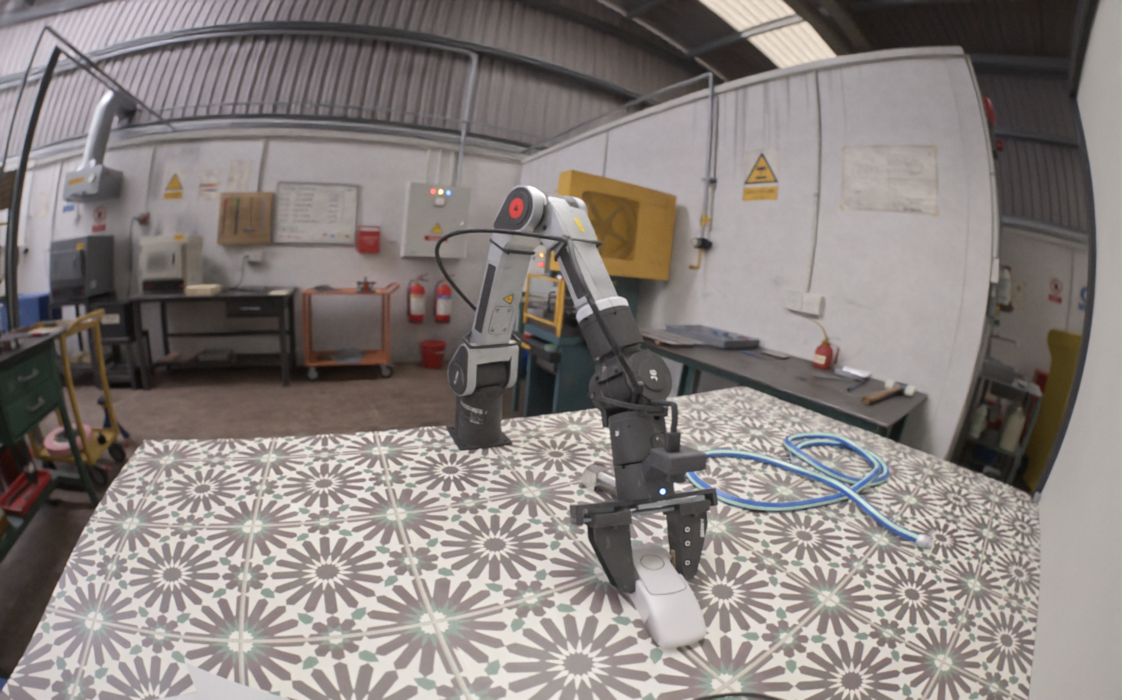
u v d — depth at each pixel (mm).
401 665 218
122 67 1593
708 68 4917
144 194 2209
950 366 941
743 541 402
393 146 3250
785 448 668
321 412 2404
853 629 236
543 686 216
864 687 161
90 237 1693
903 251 1082
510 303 562
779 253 1571
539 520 439
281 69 2607
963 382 893
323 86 2883
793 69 1304
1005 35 1078
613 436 380
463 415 610
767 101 1496
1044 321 1912
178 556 248
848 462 601
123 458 1254
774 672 211
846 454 636
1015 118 1710
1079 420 236
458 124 3610
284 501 394
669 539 358
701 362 1275
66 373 852
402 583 310
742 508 474
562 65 3911
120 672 81
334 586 287
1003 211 2296
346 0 2621
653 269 2045
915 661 163
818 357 1322
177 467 391
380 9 2817
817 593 299
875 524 405
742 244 1744
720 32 3940
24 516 413
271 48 2470
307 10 2485
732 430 753
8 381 421
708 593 321
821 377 1166
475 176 3693
